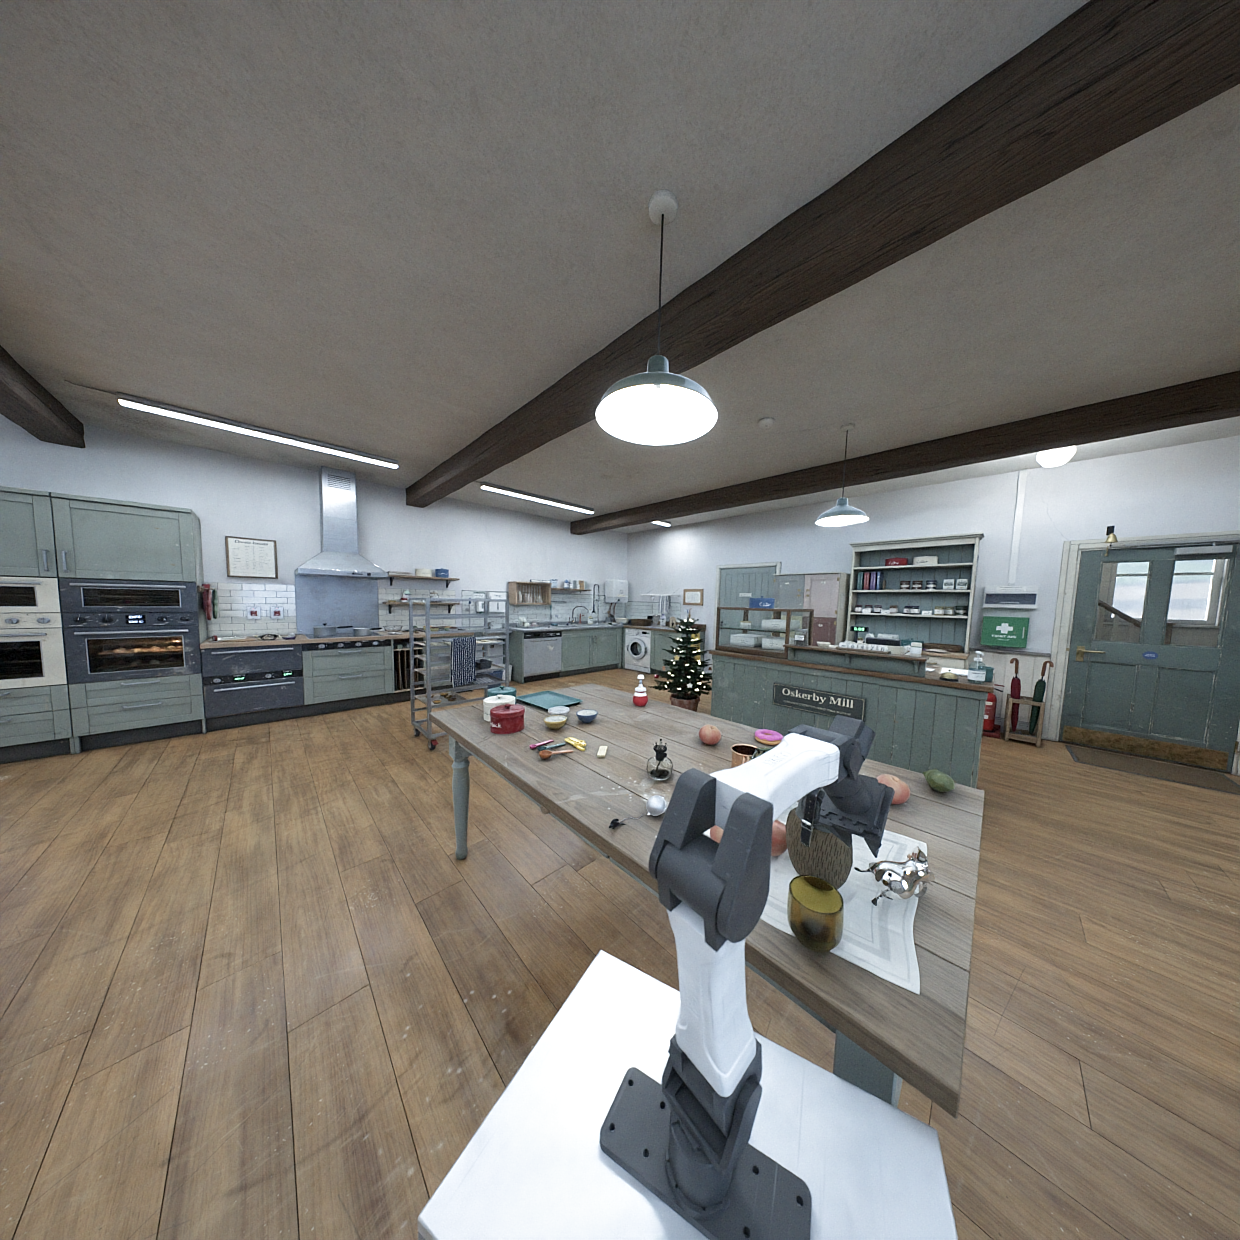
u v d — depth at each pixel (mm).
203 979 1125
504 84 921
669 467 3534
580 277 1469
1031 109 839
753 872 300
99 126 1023
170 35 852
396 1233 685
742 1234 323
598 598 6588
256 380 2233
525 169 1103
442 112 977
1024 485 3380
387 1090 882
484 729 1439
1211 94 777
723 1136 343
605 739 1363
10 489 2377
